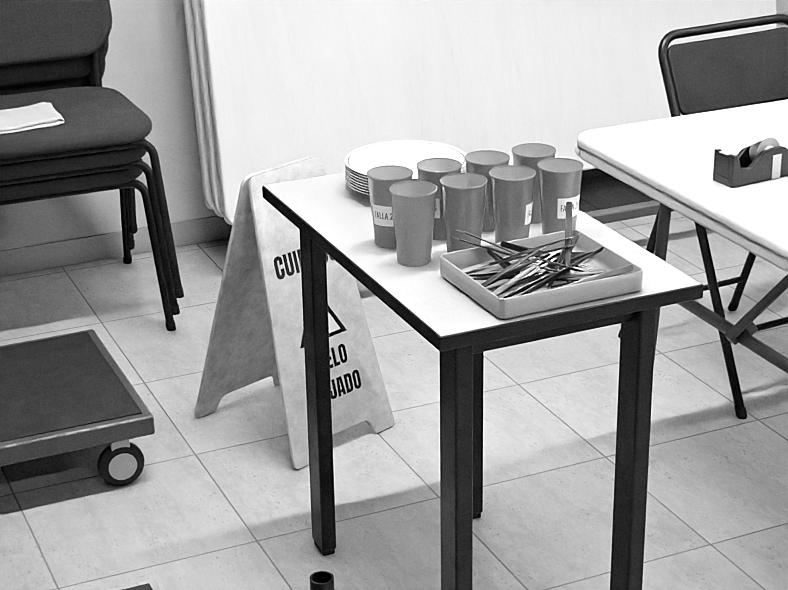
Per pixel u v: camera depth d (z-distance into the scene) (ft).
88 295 14.523
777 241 8.748
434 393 12.598
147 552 10.521
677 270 8.383
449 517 8.368
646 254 8.597
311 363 9.973
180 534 10.721
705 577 10.146
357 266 8.512
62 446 10.914
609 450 11.700
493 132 15.250
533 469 11.460
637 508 8.776
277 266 11.345
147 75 14.907
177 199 15.455
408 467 11.515
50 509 11.046
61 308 14.259
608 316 8.033
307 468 11.524
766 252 8.846
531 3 15.135
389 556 10.433
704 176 9.759
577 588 10.057
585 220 9.088
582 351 13.267
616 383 12.709
